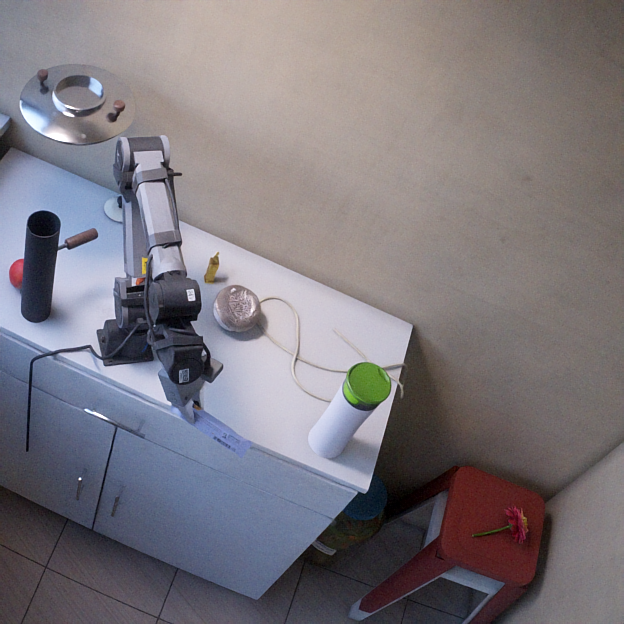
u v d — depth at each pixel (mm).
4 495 2181
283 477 1638
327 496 1648
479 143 1469
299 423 1635
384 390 1456
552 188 1493
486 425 2070
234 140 1621
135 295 1498
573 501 2097
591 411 1921
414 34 1342
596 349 1765
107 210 1768
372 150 1549
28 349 1560
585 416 1941
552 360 1830
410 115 1467
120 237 1752
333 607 2309
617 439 1972
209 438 1606
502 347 1845
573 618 1795
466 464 2221
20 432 1840
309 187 1659
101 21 1482
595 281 1626
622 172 1418
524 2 1236
